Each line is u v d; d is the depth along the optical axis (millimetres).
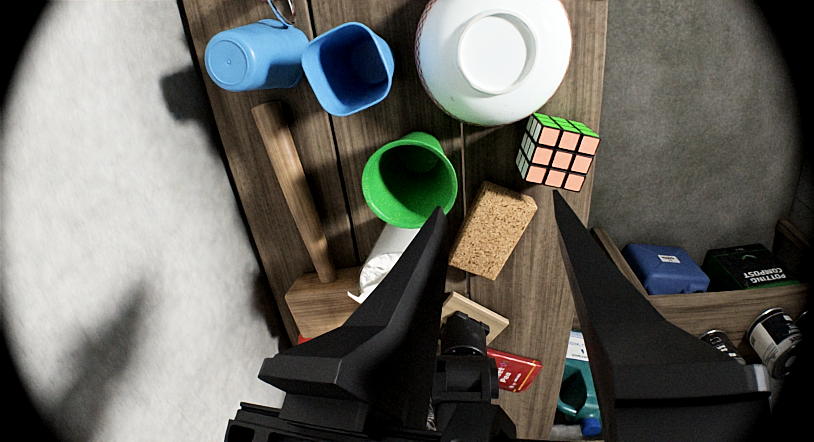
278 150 398
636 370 60
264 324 536
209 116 430
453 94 320
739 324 941
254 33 297
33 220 224
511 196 393
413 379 118
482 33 288
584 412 816
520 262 459
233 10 360
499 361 540
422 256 124
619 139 1155
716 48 977
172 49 366
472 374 385
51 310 233
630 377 60
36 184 226
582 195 407
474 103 319
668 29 980
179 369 362
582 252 100
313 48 286
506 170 405
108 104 290
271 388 542
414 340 119
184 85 386
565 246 104
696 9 938
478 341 456
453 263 438
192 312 389
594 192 1251
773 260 1141
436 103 351
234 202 477
